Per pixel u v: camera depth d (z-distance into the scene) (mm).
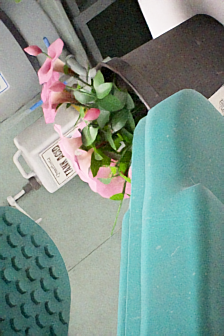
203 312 101
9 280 154
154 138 129
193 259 107
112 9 3366
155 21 806
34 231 167
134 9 3423
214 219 113
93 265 3090
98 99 634
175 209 115
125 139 689
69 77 2731
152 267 111
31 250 163
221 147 135
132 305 111
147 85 638
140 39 3507
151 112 135
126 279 115
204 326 99
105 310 2916
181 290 105
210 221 112
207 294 103
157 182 122
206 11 682
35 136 3134
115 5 3366
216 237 111
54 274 166
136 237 119
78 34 2608
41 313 157
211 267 107
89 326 2895
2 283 153
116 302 2921
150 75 645
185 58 653
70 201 3392
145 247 115
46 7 2621
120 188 746
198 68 651
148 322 106
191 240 109
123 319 111
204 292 103
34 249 165
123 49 3484
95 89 649
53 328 158
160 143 127
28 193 3537
